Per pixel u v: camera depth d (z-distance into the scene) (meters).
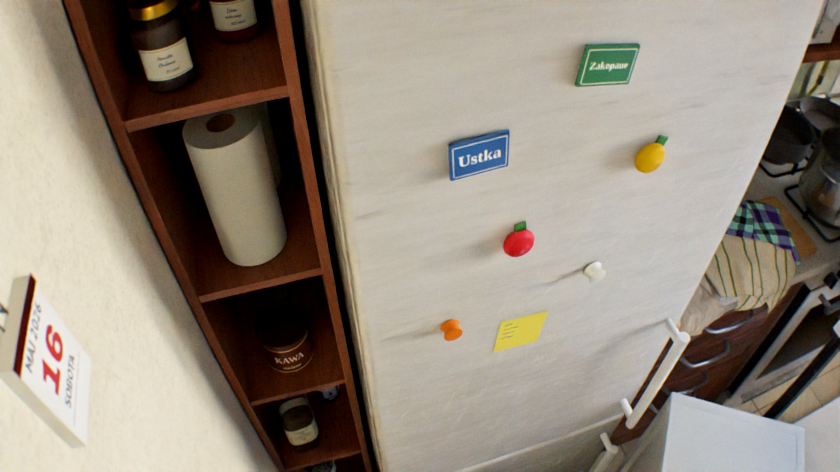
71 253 0.442
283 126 1.122
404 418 0.916
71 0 0.485
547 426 1.149
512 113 0.535
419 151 0.534
